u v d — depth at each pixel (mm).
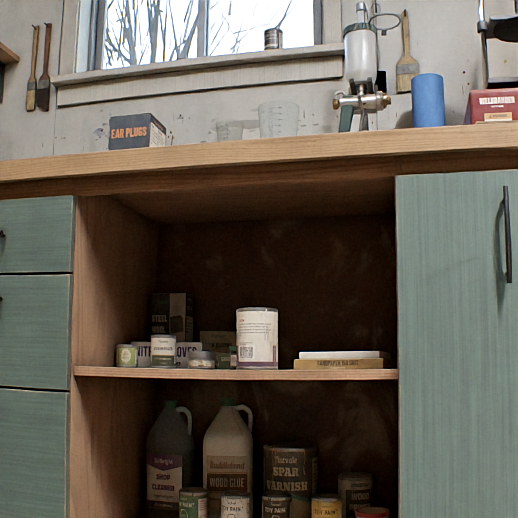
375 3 2187
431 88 1993
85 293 1720
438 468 1391
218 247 2203
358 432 2021
